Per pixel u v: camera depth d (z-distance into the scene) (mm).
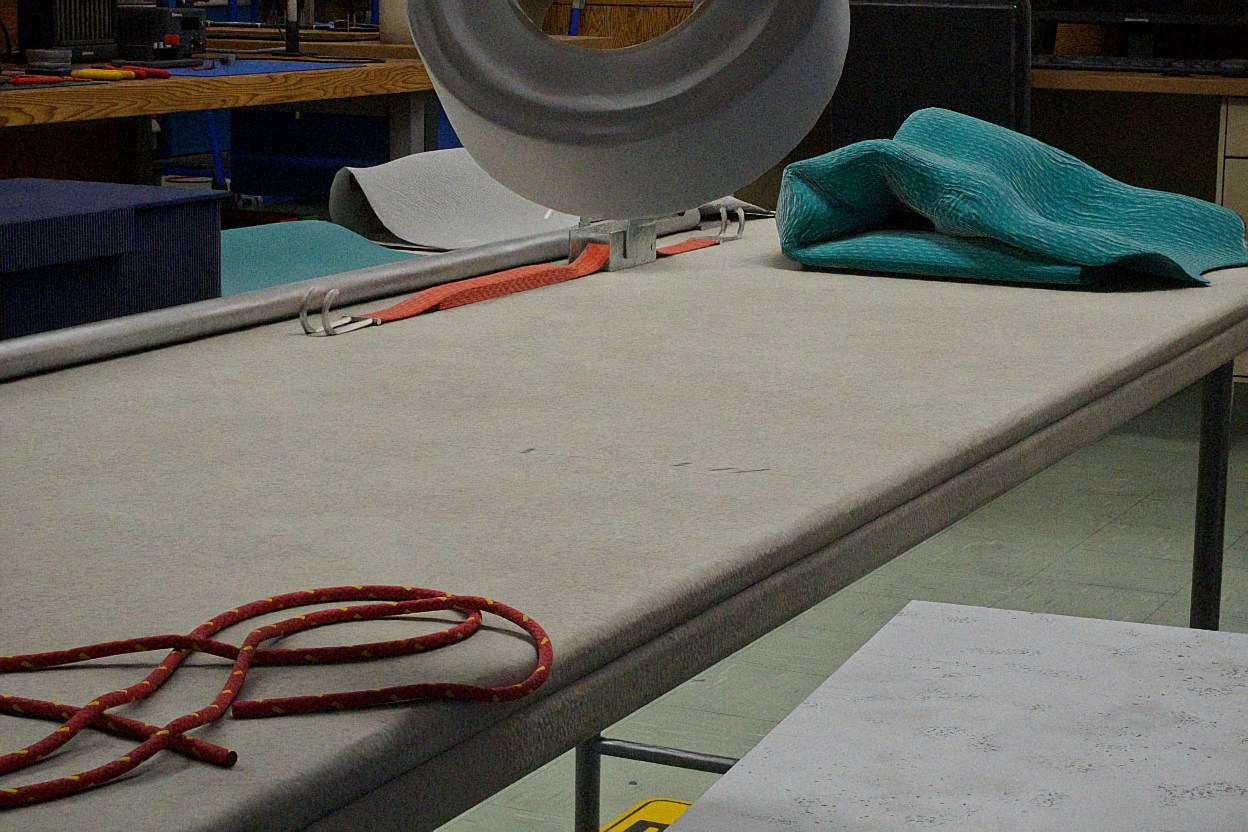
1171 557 4258
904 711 942
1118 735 917
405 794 821
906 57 5149
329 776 779
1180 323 1717
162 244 1633
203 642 878
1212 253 2036
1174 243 2046
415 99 4428
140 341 1530
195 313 1580
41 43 4135
